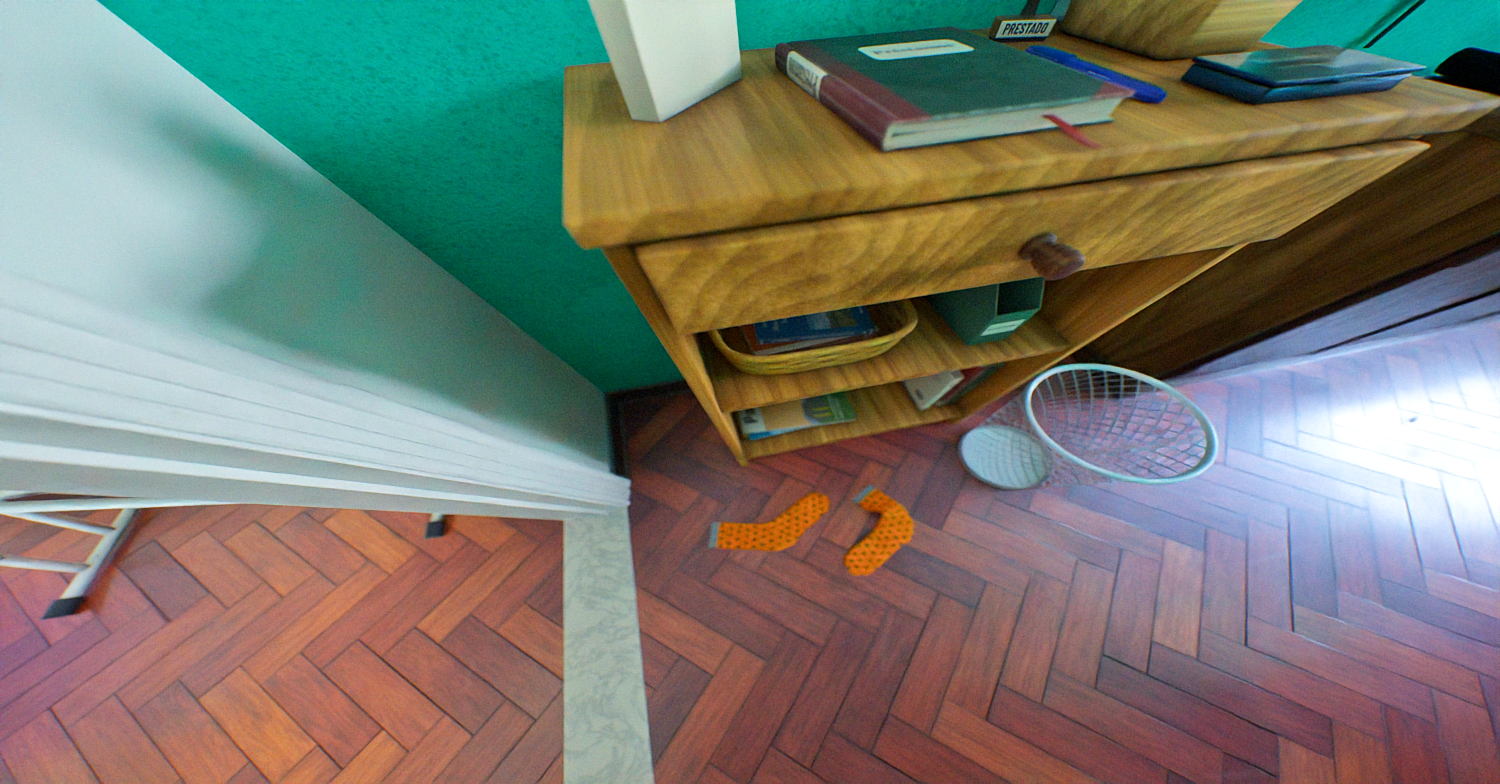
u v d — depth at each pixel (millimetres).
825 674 665
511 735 628
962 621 706
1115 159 210
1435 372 1010
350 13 277
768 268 225
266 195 313
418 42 298
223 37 275
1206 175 230
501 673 678
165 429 217
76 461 209
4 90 201
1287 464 870
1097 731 613
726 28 253
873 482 870
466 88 331
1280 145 227
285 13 271
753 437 833
